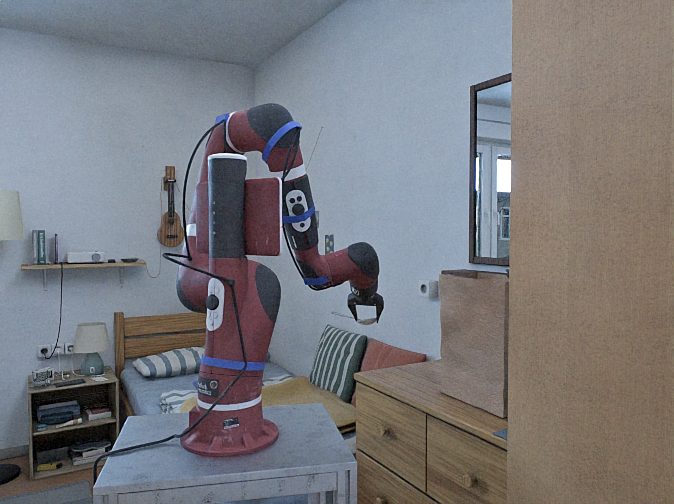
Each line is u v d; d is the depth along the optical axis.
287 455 1.055
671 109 0.776
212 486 0.971
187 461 1.028
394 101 2.343
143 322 3.409
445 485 1.414
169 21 2.939
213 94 3.639
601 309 0.879
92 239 3.292
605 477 0.879
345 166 2.721
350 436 1.963
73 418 3.012
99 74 3.280
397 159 2.334
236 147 1.332
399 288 2.342
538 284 0.988
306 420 1.248
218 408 1.081
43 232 3.036
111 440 3.249
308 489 1.010
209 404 1.087
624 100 0.837
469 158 1.923
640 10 0.812
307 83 3.072
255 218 1.106
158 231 3.419
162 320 3.468
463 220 1.985
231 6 2.743
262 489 0.991
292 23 2.971
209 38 3.201
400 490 1.591
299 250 1.360
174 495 0.957
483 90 1.867
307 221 1.334
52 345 3.160
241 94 3.739
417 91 2.203
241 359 1.088
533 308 0.999
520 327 1.026
